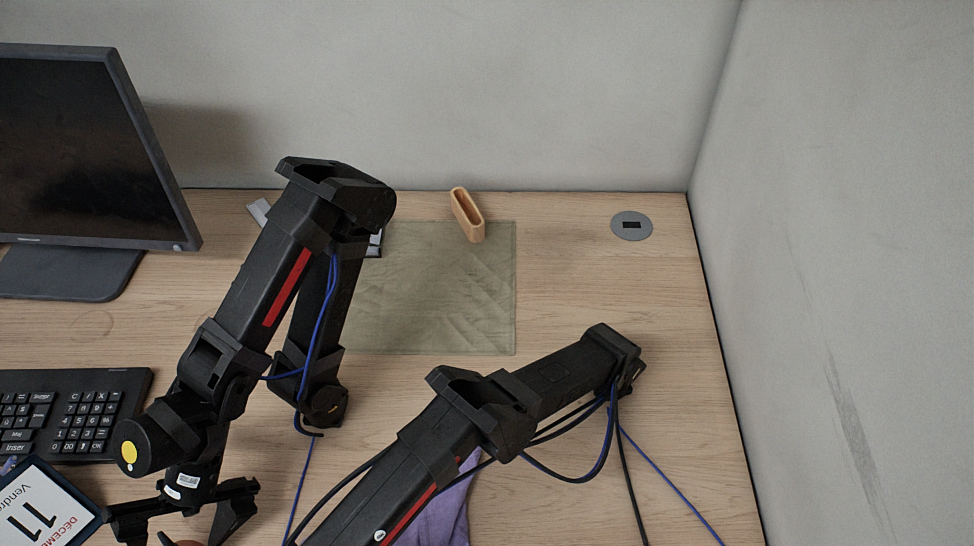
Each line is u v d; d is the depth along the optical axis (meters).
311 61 1.063
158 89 1.112
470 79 1.080
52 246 1.164
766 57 0.870
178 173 1.254
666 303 1.083
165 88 1.110
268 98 1.119
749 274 0.921
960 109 0.493
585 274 1.125
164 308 1.092
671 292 1.098
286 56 1.057
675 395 0.975
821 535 0.703
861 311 0.627
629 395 0.976
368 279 1.123
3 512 0.815
